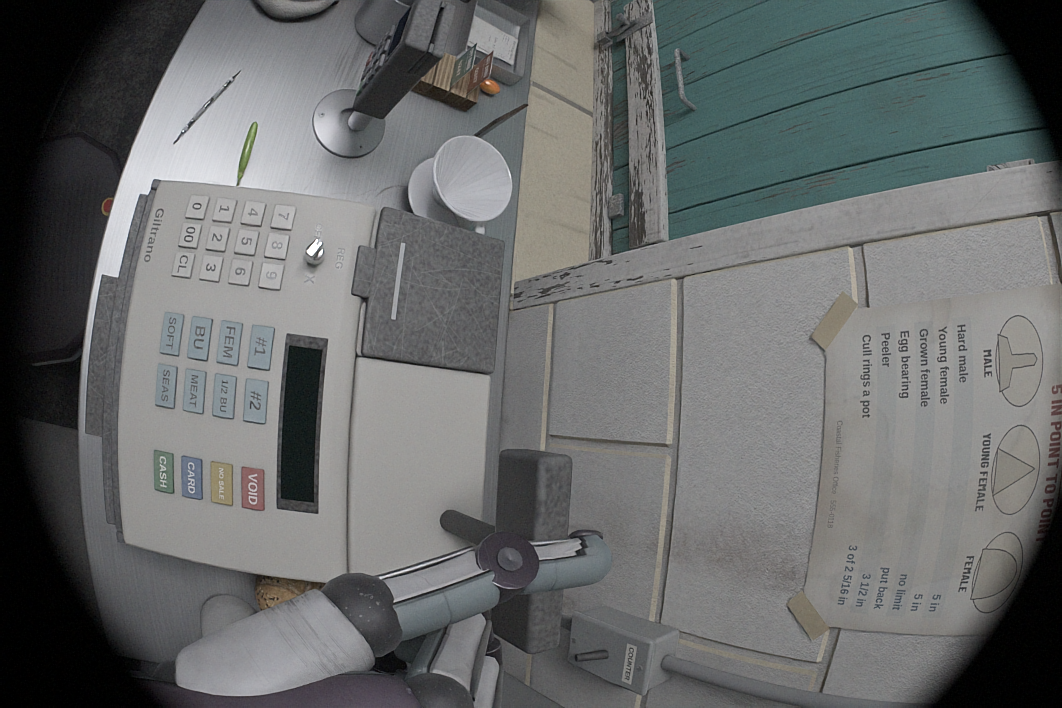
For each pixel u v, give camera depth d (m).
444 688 0.080
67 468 0.804
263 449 0.356
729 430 0.445
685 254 0.521
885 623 0.272
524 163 0.798
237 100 0.495
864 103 0.506
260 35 0.509
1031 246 0.227
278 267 0.378
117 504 0.297
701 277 0.499
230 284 0.362
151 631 0.344
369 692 0.071
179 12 1.047
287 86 0.541
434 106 0.693
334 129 0.580
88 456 0.344
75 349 0.733
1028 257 0.230
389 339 0.422
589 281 0.632
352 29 0.604
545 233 0.811
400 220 0.438
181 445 0.324
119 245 0.394
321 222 0.402
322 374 0.386
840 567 0.324
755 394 0.431
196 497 0.319
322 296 0.395
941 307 0.297
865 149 0.508
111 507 0.299
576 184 0.869
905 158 0.461
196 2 1.086
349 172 0.601
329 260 0.401
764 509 0.399
